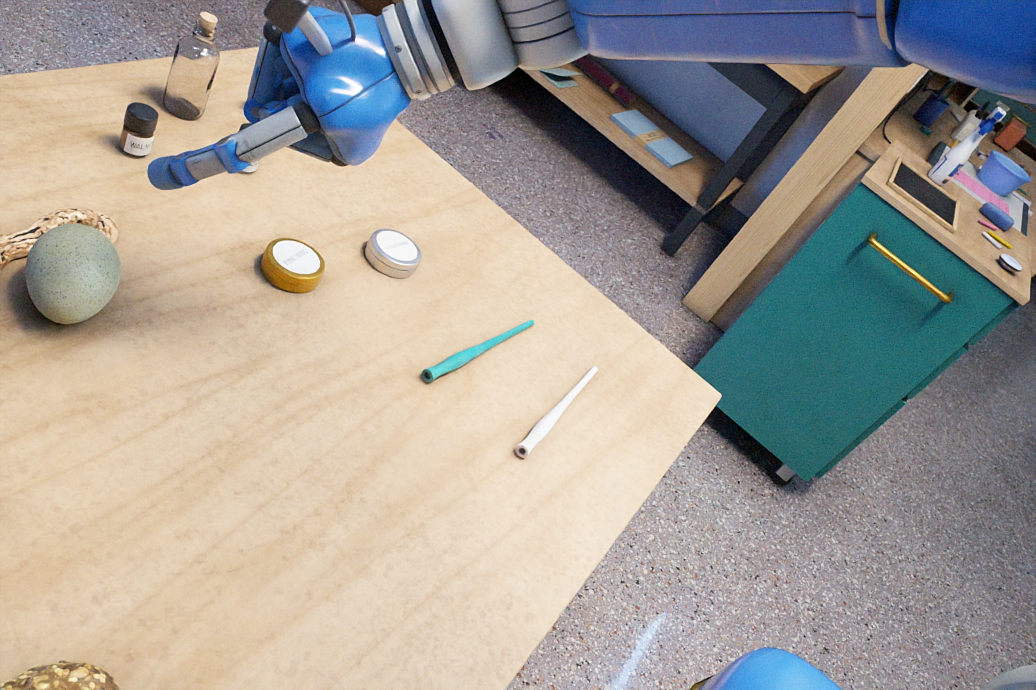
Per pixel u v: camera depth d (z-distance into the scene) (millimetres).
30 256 581
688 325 2859
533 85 3667
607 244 2985
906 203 2001
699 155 3366
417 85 536
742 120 3365
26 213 660
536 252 978
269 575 547
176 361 630
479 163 2954
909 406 3228
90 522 516
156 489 551
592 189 3233
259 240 766
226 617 515
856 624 2195
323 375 689
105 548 509
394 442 676
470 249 918
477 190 1013
